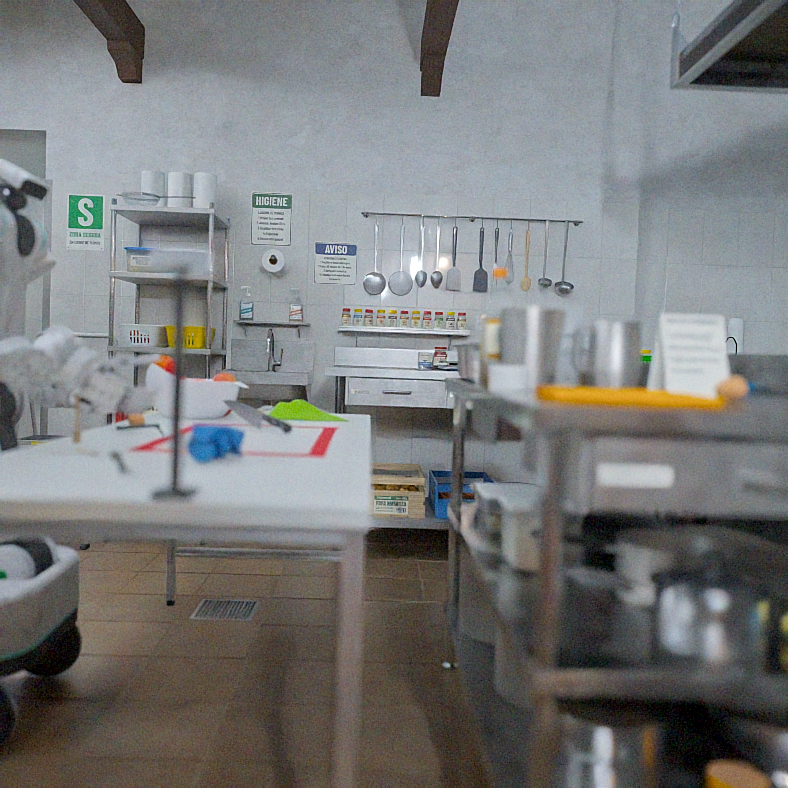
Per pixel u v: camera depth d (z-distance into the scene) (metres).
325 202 4.125
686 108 4.258
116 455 1.498
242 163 4.110
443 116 4.128
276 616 2.765
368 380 3.449
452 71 4.120
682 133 4.262
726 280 4.295
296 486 1.284
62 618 1.996
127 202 3.721
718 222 4.282
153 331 3.736
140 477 1.318
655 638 1.256
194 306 4.128
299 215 4.124
